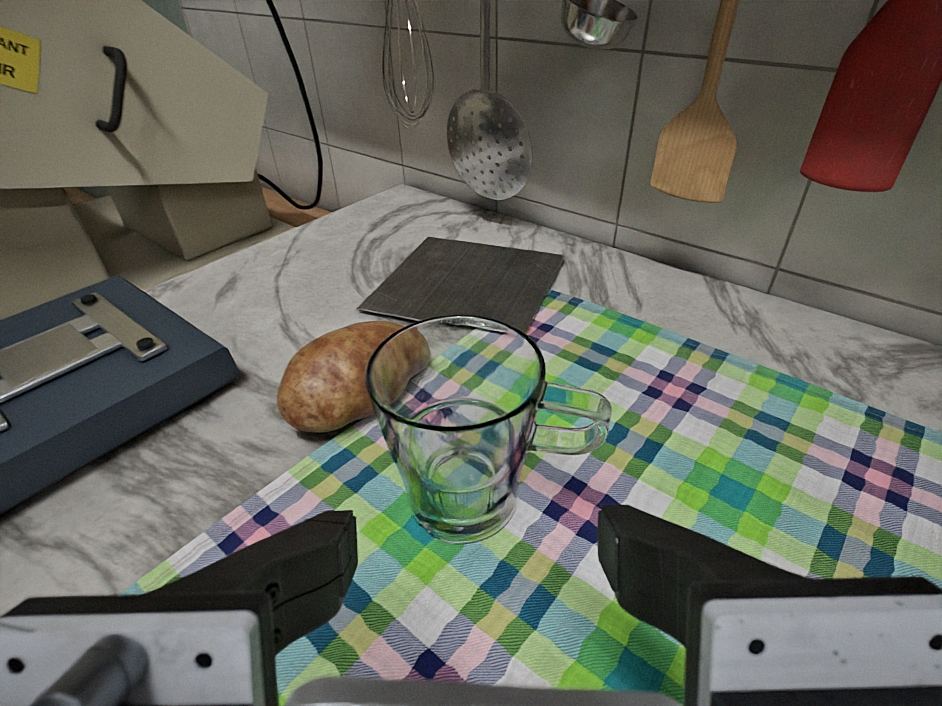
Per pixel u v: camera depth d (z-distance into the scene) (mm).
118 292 409
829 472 304
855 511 283
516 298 445
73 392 318
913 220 376
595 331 416
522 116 531
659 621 132
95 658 76
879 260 401
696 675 90
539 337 411
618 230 527
